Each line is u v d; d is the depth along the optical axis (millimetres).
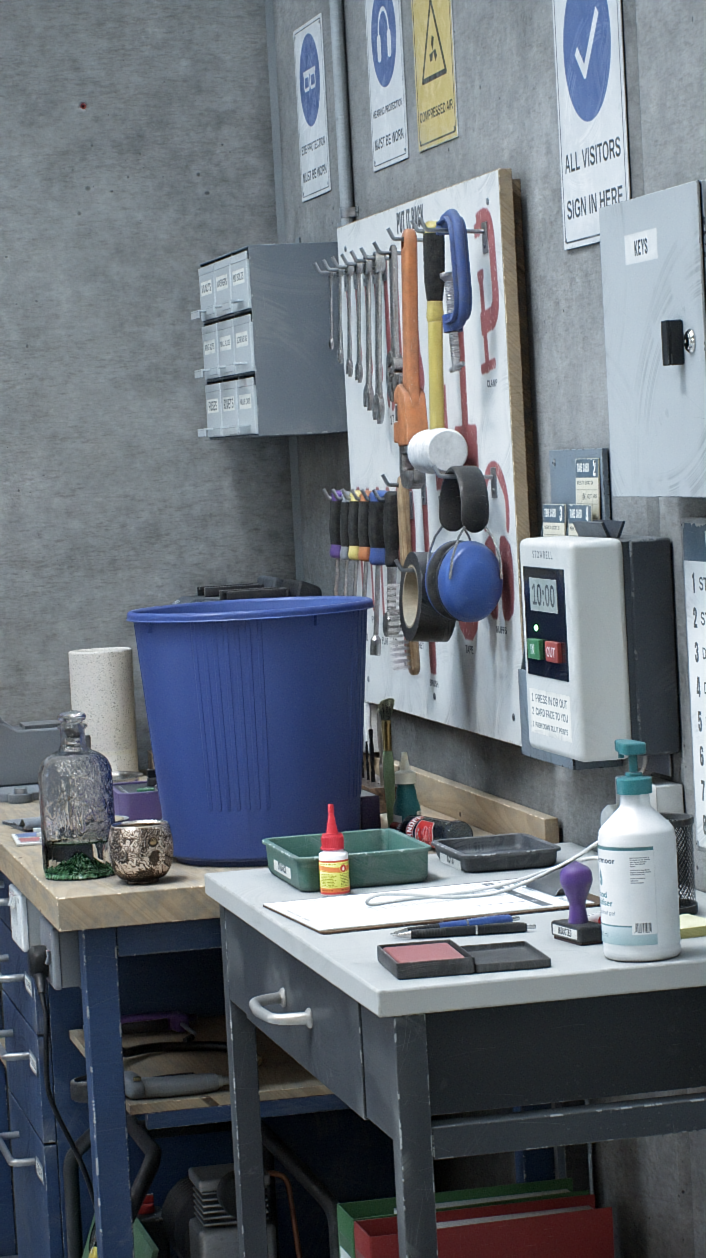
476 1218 3457
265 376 4542
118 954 3591
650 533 3304
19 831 4212
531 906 3136
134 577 4975
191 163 4966
